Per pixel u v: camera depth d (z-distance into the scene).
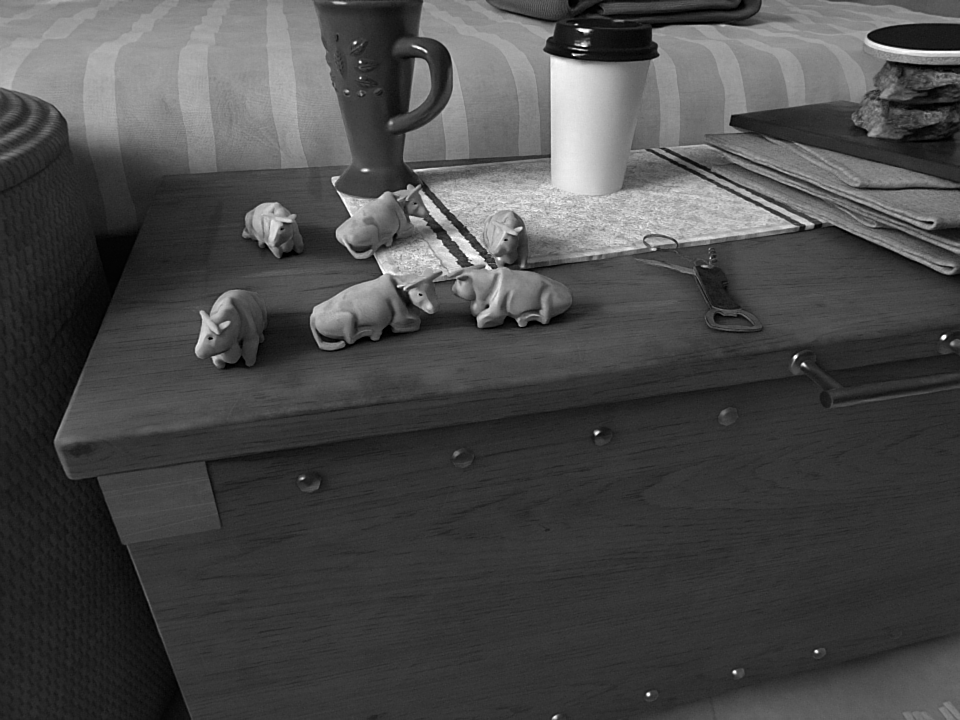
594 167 0.583
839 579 0.583
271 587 0.413
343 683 0.482
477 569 0.454
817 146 0.576
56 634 0.495
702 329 0.413
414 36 0.529
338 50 0.519
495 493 0.420
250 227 0.499
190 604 0.403
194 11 1.018
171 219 0.542
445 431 0.383
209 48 0.717
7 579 0.445
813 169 0.548
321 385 0.354
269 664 0.450
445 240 0.507
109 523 0.524
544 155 0.718
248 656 0.441
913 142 0.554
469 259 0.479
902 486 0.532
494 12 1.135
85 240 0.482
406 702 0.514
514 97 0.732
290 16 1.013
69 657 0.514
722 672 0.617
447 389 0.355
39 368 0.431
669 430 0.430
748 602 0.565
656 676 0.591
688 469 0.455
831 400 0.374
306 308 0.423
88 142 0.637
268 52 0.721
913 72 0.528
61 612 0.495
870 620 0.638
